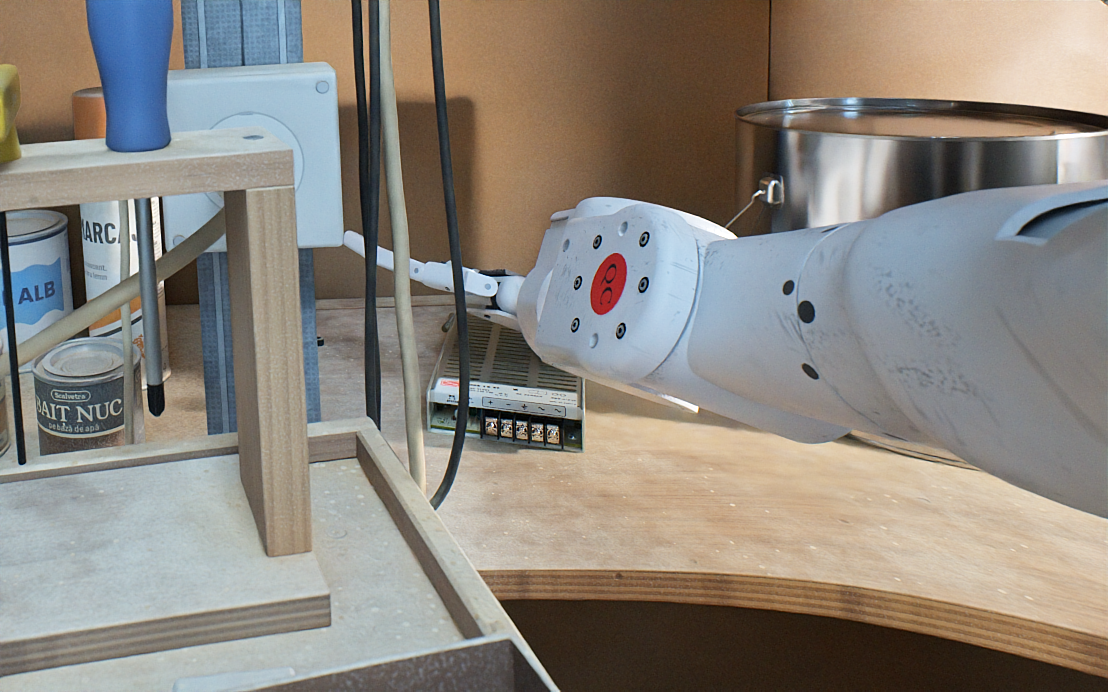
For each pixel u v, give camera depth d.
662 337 0.390
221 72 0.439
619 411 0.661
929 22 0.854
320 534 0.342
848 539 0.522
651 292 0.393
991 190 0.311
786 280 0.345
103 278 0.725
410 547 0.332
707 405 0.413
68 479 0.368
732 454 0.600
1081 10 0.849
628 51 0.869
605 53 0.870
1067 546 0.539
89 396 0.589
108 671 0.282
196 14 0.464
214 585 0.299
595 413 0.658
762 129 0.639
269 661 0.282
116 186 0.289
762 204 0.645
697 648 0.943
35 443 0.664
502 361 0.684
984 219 0.277
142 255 0.316
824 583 0.490
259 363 0.302
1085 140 0.570
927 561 0.512
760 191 0.633
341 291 0.912
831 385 0.329
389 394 0.705
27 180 0.285
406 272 0.466
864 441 0.612
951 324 0.276
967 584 0.500
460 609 0.287
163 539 0.325
